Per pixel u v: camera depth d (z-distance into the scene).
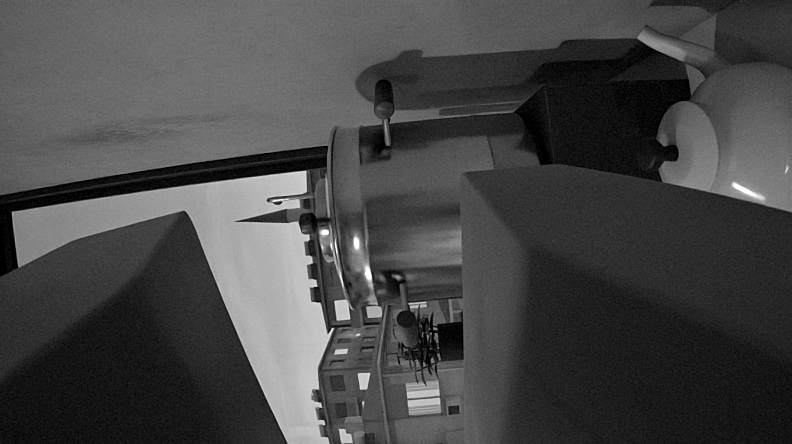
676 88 0.376
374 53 0.392
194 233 0.051
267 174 0.978
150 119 0.514
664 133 0.278
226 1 0.258
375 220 0.399
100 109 0.436
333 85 0.481
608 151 0.382
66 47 0.274
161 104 0.459
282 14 0.290
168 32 0.287
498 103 0.651
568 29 0.359
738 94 0.234
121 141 0.607
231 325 0.059
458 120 0.447
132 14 0.250
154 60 0.333
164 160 0.831
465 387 0.069
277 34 0.323
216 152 0.824
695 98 0.271
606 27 0.355
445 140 0.418
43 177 0.798
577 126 0.382
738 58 0.302
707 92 0.258
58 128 0.475
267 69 0.401
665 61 0.409
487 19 0.332
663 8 0.311
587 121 0.381
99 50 0.292
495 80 0.519
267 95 0.488
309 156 0.929
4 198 0.957
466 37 0.370
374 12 0.304
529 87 0.563
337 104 0.570
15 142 0.496
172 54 0.328
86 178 0.907
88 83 0.353
